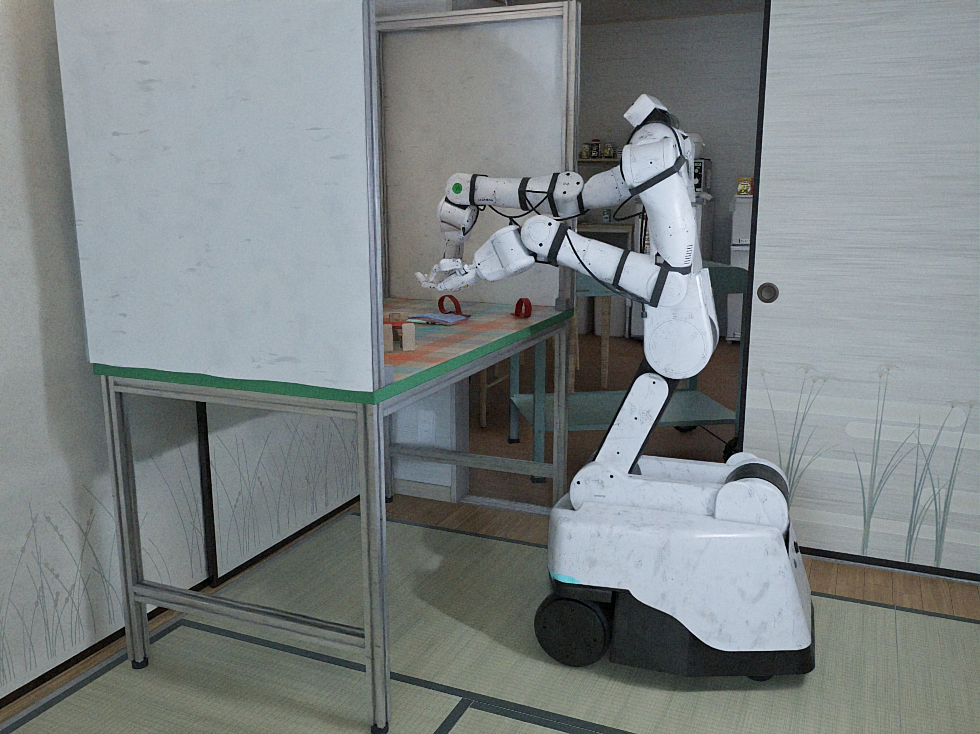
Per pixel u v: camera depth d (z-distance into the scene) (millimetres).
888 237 2446
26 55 1827
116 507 1986
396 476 3249
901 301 2464
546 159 2733
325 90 1547
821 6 2404
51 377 1949
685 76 6477
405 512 3067
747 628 1925
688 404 3725
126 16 1686
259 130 1623
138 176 1753
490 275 1934
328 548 2760
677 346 1978
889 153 2405
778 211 2551
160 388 1875
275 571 2595
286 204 1633
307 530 2876
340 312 1621
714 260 6647
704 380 5177
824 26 2410
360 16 1498
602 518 2003
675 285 1833
